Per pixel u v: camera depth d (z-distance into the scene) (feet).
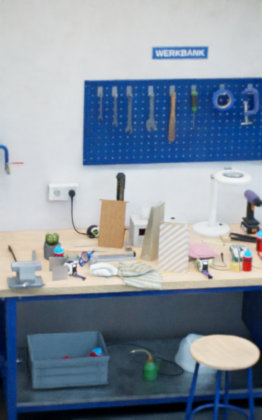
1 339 21.248
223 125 20.724
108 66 20.060
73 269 18.942
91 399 19.818
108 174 20.745
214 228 20.923
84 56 19.927
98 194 20.845
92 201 20.872
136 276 19.030
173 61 20.227
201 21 20.064
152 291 19.017
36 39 19.685
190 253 19.822
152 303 21.783
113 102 20.299
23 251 19.916
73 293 18.694
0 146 20.099
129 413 20.687
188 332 22.127
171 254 19.219
